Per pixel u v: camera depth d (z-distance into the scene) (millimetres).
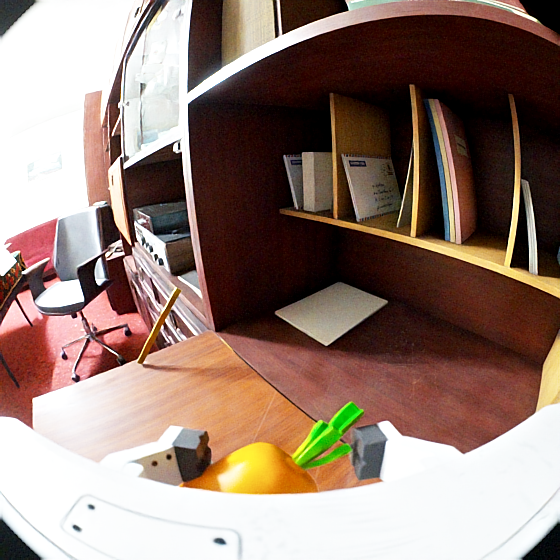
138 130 997
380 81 268
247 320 572
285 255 597
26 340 1573
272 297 610
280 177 525
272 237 559
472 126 335
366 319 550
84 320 1432
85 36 905
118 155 1643
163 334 1070
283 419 339
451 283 482
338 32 141
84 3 395
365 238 630
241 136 442
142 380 402
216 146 420
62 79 1464
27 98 1276
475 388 329
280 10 216
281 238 575
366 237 627
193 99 338
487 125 309
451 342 446
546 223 275
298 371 427
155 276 841
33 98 1398
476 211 379
